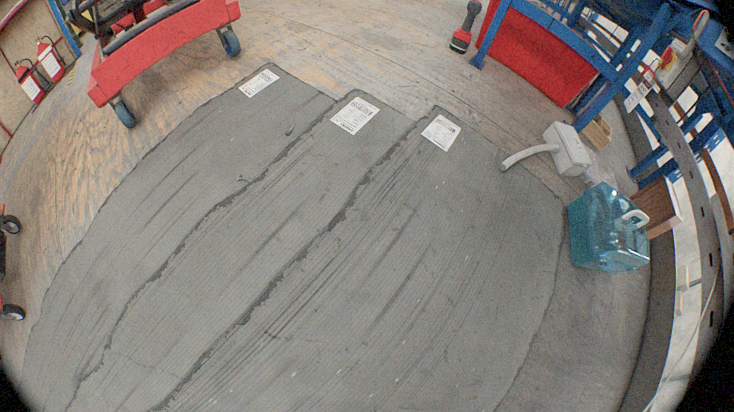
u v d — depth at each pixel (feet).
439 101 1.978
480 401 0.757
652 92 0.747
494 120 1.943
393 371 0.896
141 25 1.216
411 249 1.258
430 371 0.892
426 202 1.417
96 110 1.702
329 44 2.349
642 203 1.212
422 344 0.979
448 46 2.636
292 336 0.961
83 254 0.908
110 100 1.248
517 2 1.536
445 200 1.436
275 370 0.849
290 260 1.180
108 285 0.871
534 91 2.408
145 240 1.107
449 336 1.000
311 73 2.035
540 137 1.923
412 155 1.590
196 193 1.329
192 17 1.397
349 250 1.228
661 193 0.915
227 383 0.755
